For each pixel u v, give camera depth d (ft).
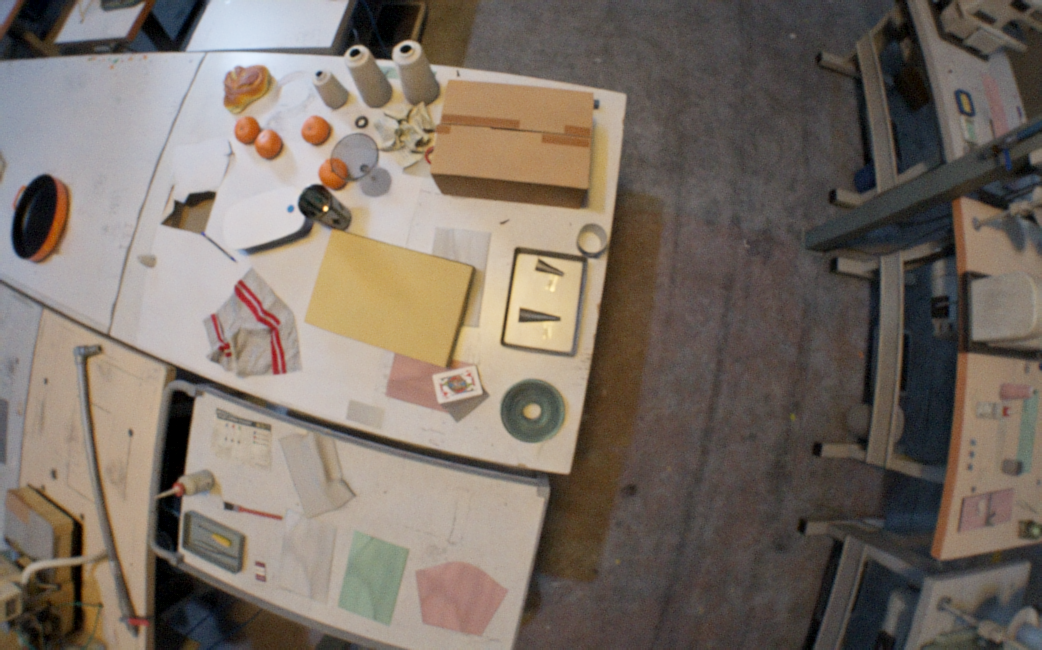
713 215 5.643
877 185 4.956
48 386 2.684
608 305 5.387
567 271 2.923
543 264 2.890
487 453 2.655
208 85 3.385
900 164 5.138
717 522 4.672
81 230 3.080
